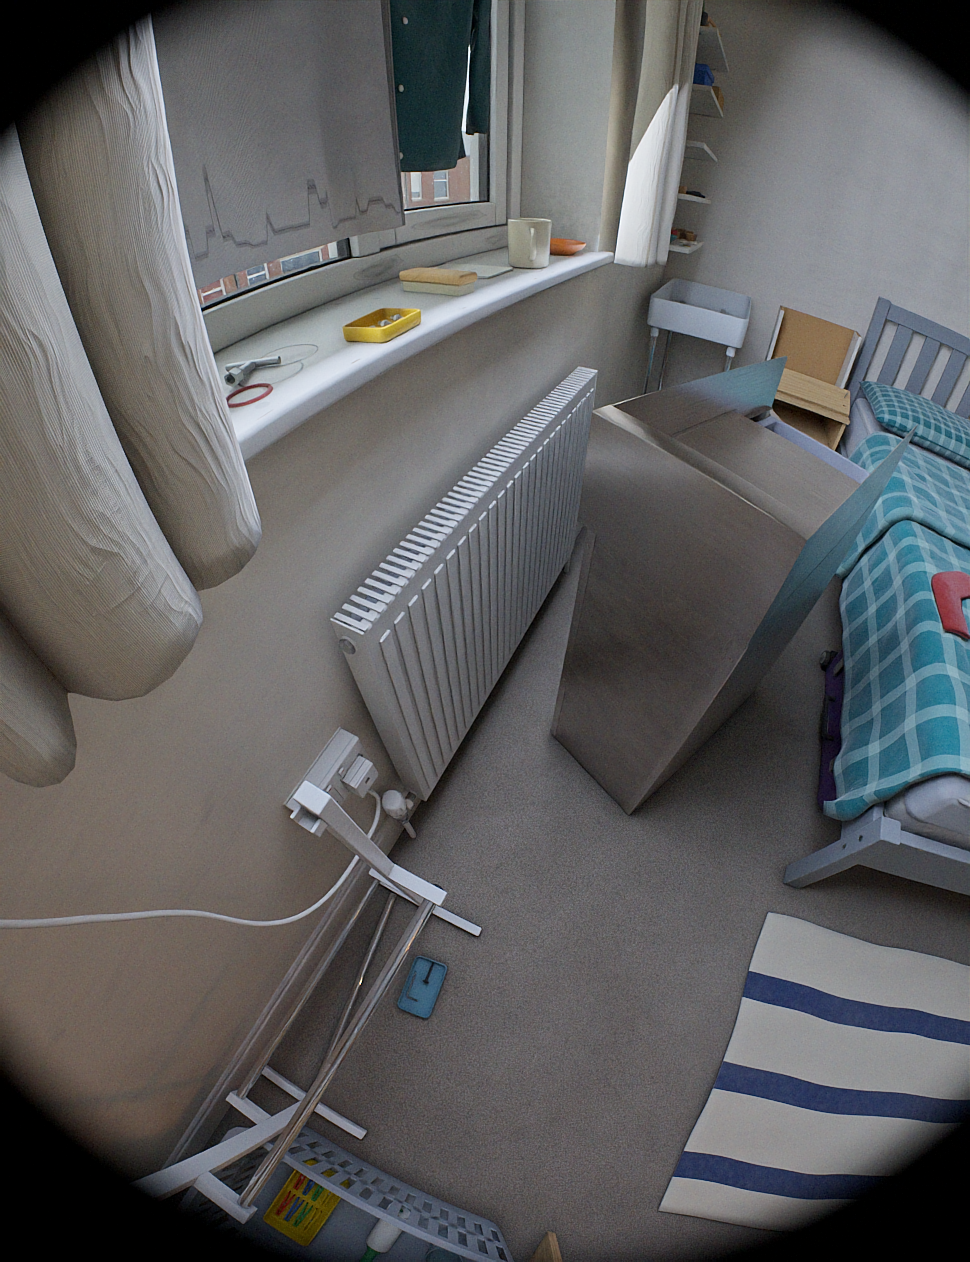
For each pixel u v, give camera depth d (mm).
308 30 220
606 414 576
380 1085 691
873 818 743
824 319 1632
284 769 594
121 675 182
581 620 888
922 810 653
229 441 223
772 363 808
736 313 1780
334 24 240
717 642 627
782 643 1011
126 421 166
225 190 267
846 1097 589
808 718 1292
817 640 1492
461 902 981
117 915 309
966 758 590
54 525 130
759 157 1285
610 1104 669
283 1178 507
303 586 525
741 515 477
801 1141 541
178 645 205
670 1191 510
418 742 823
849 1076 624
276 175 294
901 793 724
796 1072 660
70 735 172
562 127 792
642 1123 633
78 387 124
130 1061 365
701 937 911
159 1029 421
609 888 1003
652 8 487
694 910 956
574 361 1127
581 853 1061
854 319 1561
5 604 144
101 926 331
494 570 888
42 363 106
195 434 195
